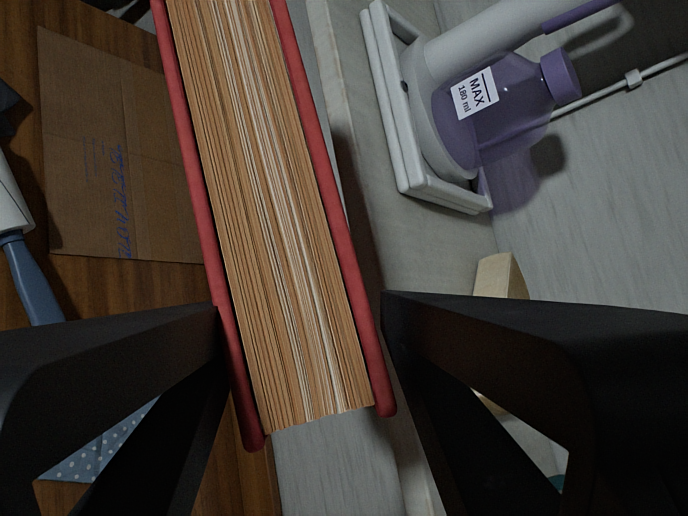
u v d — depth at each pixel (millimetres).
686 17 396
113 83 689
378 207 328
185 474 79
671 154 396
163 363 70
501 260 409
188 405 88
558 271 444
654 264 399
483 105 342
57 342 56
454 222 415
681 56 389
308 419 97
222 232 101
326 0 355
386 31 366
